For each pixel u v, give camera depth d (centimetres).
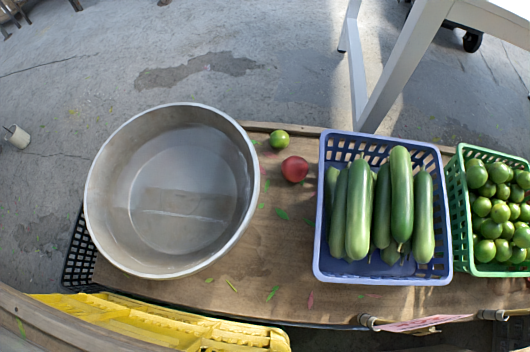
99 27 140.1
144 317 36.8
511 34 33.2
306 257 46.8
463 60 125.6
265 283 45.1
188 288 44.6
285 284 45.0
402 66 49.1
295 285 44.9
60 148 103.6
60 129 107.9
